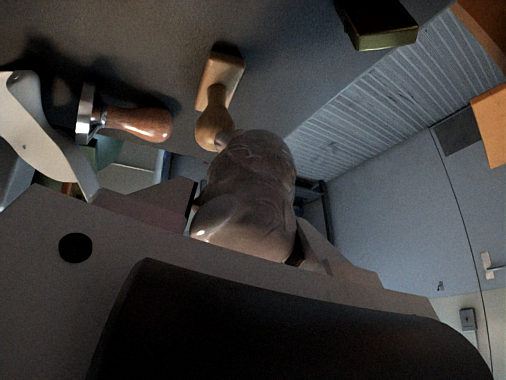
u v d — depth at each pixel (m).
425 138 1.479
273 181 0.112
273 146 0.129
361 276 0.086
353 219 1.900
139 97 0.224
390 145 1.694
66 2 0.129
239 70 0.184
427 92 1.192
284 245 0.094
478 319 1.001
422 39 0.897
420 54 0.971
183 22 0.158
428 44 0.916
